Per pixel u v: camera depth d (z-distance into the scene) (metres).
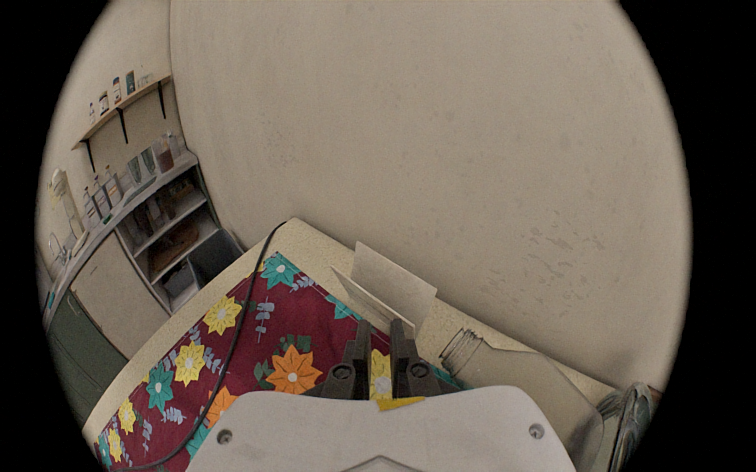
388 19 0.118
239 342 0.184
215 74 0.341
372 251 0.196
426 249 0.219
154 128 0.874
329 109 0.207
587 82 0.051
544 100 0.083
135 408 0.082
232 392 0.144
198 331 0.186
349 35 0.145
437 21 0.100
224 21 0.225
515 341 0.173
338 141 0.223
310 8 0.144
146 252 0.963
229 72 0.297
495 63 0.094
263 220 0.514
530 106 0.093
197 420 0.110
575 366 0.131
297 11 0.153
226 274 0.255
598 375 0.101
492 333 0.185
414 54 0.126
